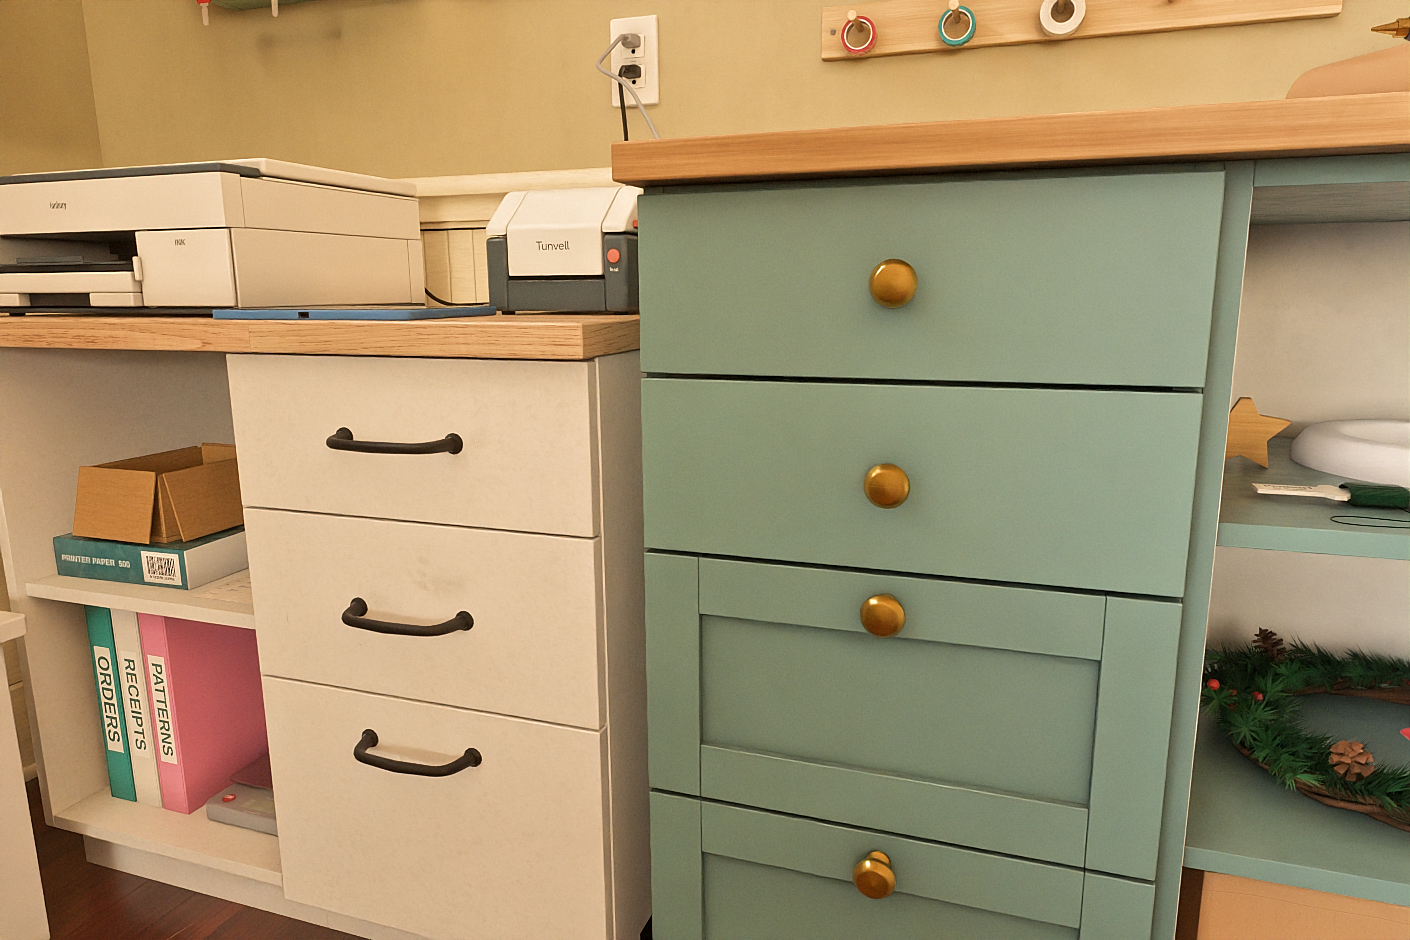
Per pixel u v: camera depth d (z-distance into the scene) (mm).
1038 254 629
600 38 1236
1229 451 848
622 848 936
